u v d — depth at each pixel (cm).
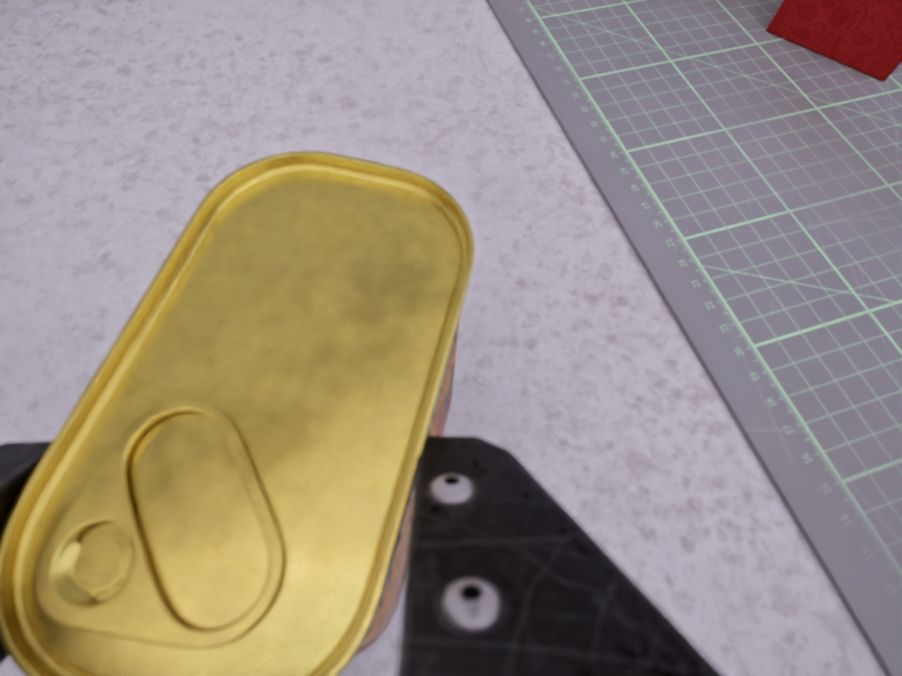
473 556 6.2
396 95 24.7
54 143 22.7
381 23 27.2
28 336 18.4
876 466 16.8
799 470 16.7
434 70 25.6
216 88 24.6
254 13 27.3
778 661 14.5
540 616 5.4
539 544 6.4
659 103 24.5
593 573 6.0
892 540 15.8
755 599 15.2
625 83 25.1
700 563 15.6
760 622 14.9
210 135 23.2
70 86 24.4
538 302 19.6
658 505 16.3
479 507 7.1
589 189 22.3
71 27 26.3
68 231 20.6
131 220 20.9
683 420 17.7
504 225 21.3
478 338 18.9
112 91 24.3
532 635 5.2
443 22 27.4
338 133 23.4
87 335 18.5
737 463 17.0
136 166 22.2
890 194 22.3
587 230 21.3
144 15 26.9
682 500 16.4
